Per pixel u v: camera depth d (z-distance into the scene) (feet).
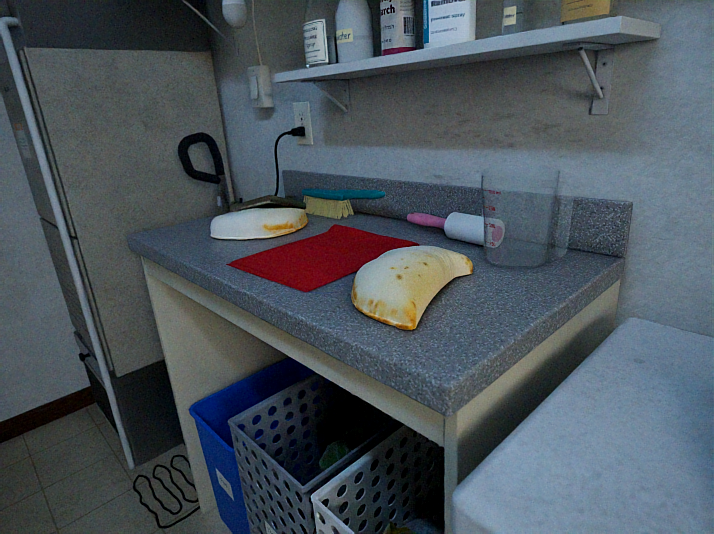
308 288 2.256
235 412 4.470
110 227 4.566
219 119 5.117
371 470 3.103
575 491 1.223
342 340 1.785
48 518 4.671
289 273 2.472
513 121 2.734
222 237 3.257
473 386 1.531
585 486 1.236
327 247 2.882
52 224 5.129
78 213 4.349
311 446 3.948
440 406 1.476
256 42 4.353
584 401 1.573
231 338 4.380
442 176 3.223
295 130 4.108
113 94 4.351
